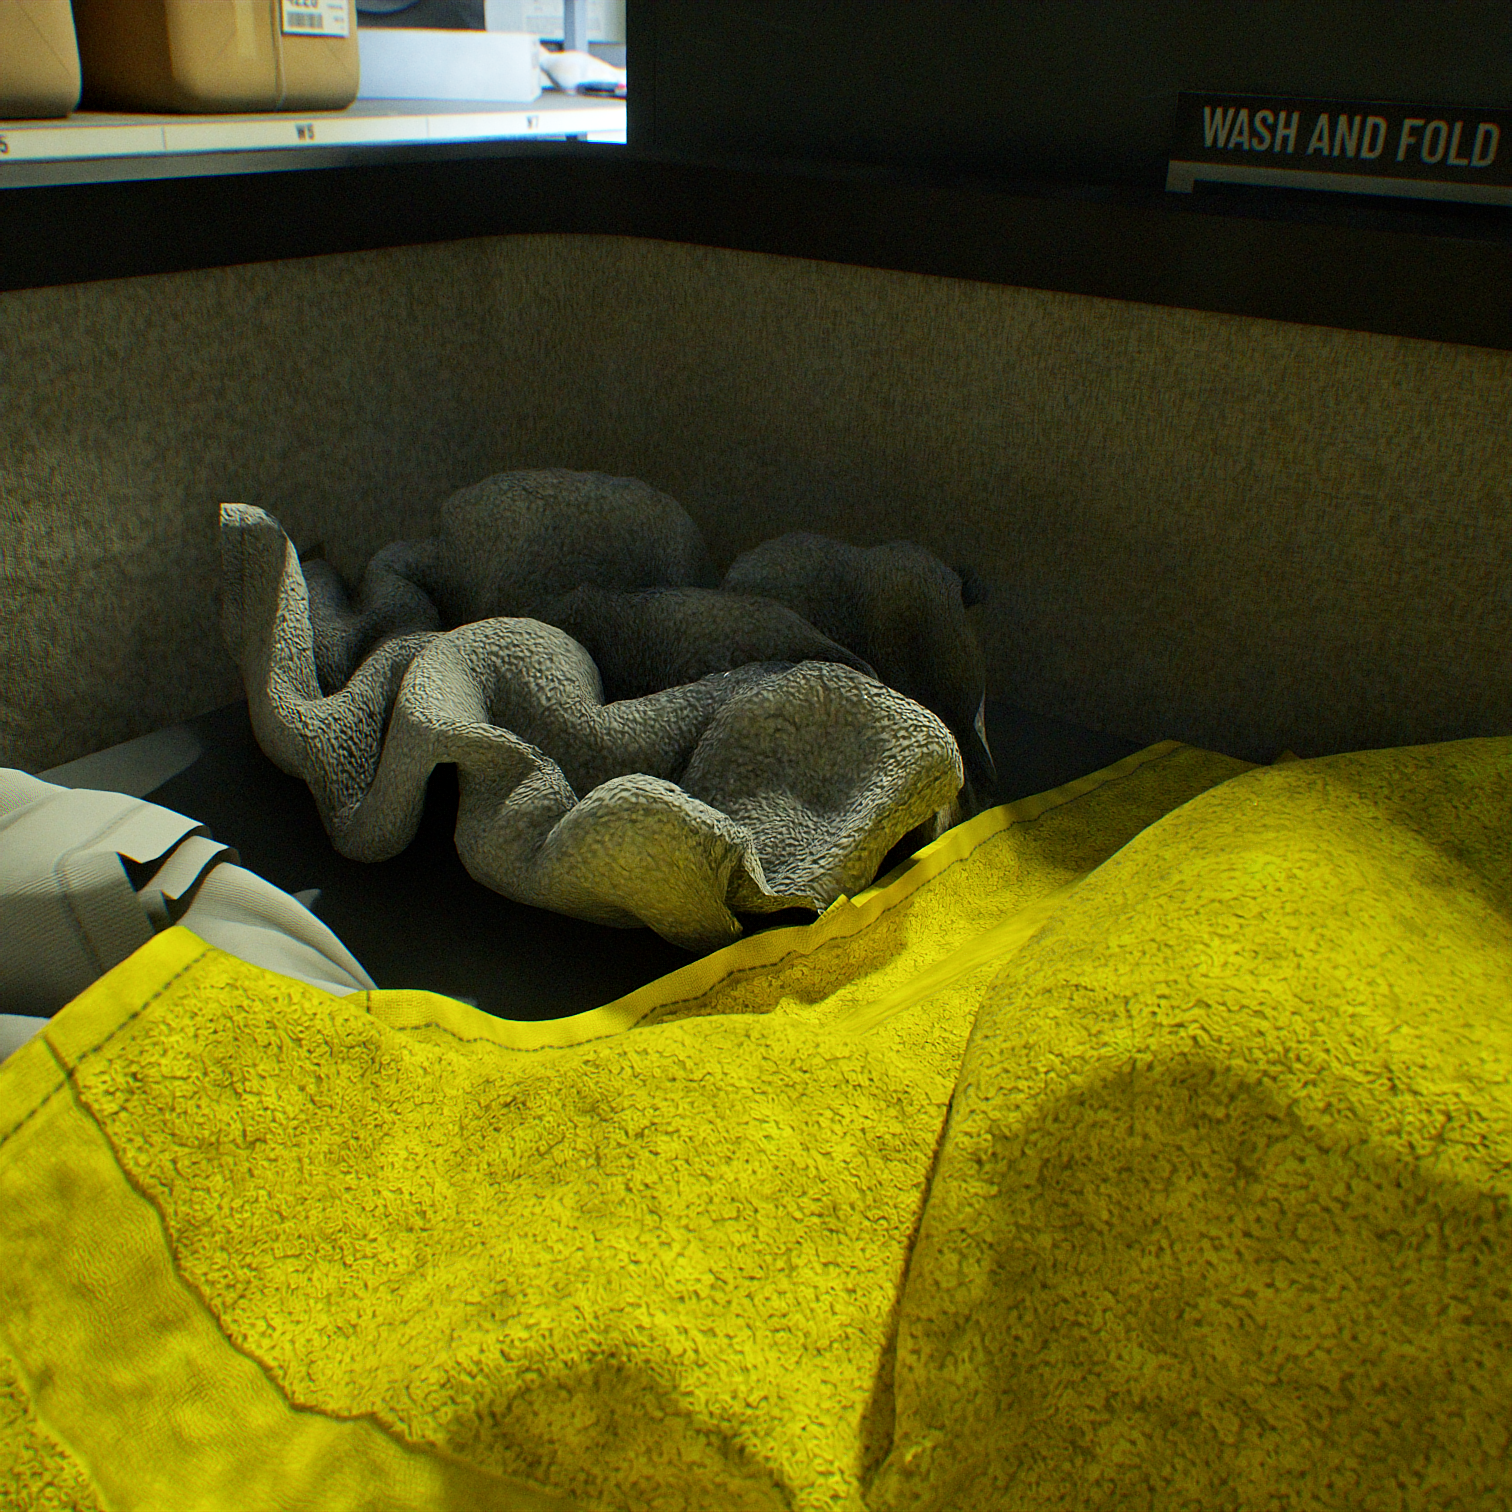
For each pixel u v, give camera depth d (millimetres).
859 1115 270
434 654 429
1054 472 576
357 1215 275
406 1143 286
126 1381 241
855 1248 257
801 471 642
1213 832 292
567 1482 235
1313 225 490
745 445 654
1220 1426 234
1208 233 510
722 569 681
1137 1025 241
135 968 254
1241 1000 237
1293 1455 228
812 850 407
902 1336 239
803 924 391
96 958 275
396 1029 305
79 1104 238
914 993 381
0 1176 225
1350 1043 229
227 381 562
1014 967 282
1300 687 543
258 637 478
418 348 630
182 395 549
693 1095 266
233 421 568
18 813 337
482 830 402
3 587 512
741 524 668
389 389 623
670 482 684
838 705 418
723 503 670
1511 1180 211
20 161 1455
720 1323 238
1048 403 569
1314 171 541
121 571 546
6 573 512
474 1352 236
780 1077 271
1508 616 497
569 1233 251
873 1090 274
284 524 597
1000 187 552
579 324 672
